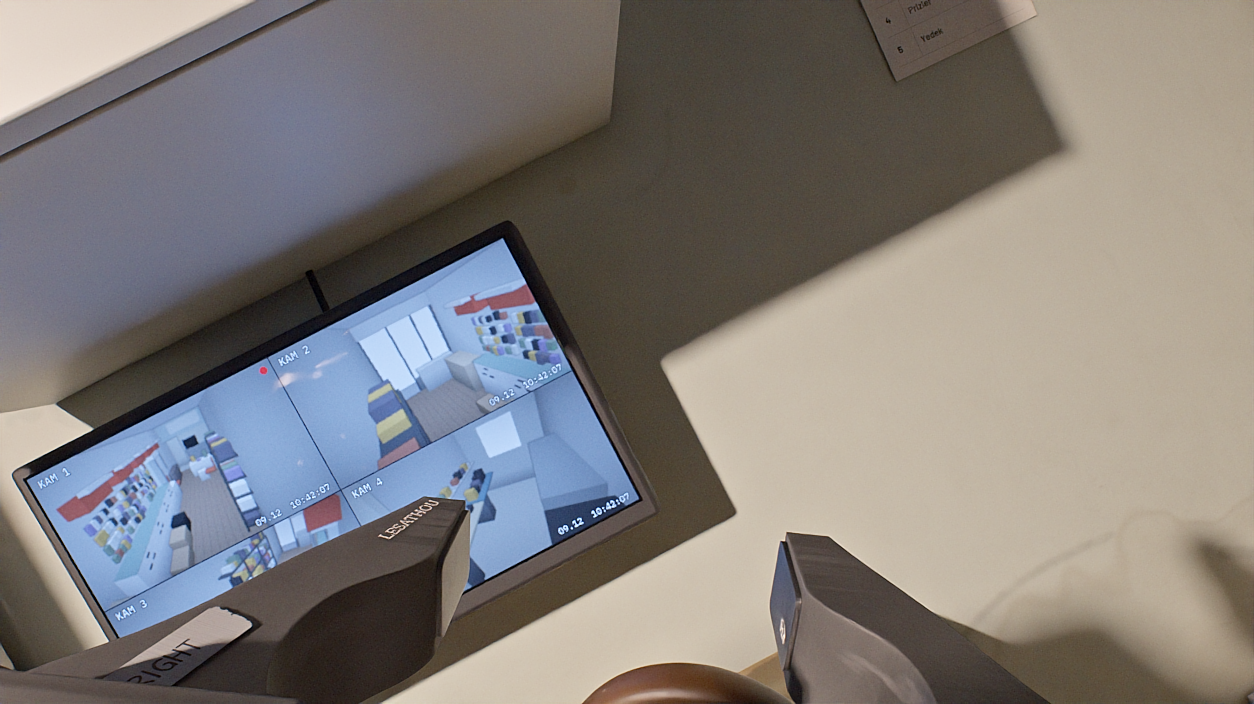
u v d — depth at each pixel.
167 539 0.557
